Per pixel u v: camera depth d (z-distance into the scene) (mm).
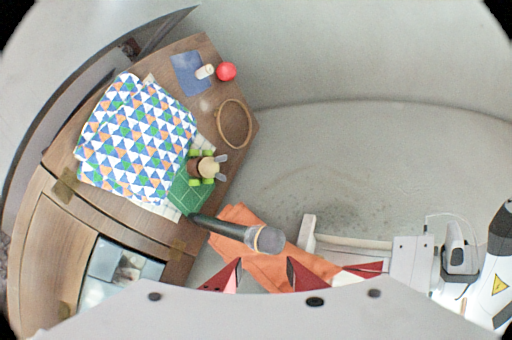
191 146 393
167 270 333
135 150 245
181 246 375
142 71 243
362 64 469
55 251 111
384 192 356
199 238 429
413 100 462
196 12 440
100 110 179
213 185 465
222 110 476
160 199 291
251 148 706
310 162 525
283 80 688
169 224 348
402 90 460
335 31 399
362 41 385
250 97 841
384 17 253
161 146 292
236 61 662
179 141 326
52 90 91
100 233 310
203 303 51
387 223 311
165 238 337
